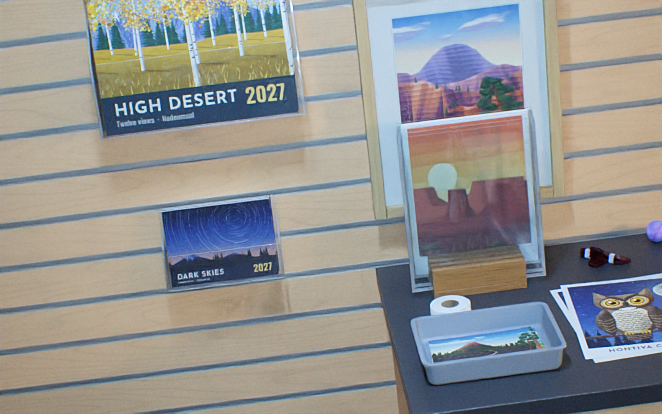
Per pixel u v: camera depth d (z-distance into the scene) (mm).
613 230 2562
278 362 2608
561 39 2432
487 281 2401
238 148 2461
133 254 2530
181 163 2463
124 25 2335
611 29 2431
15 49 2374
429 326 2262
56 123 2423
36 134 2441
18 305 2535
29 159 2442
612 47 2443
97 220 2489
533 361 2133
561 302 2345
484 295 2400
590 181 2526
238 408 2636
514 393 2097
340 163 2483
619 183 2531
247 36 2351
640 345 2184
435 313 2301
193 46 2350
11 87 2396
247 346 2593
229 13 2340
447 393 2118
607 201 2542
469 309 2306
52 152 2441
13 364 2574
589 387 2090
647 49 2448
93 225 2492
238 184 2484
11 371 2579
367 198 2509
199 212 2474
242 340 2588
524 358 2129
